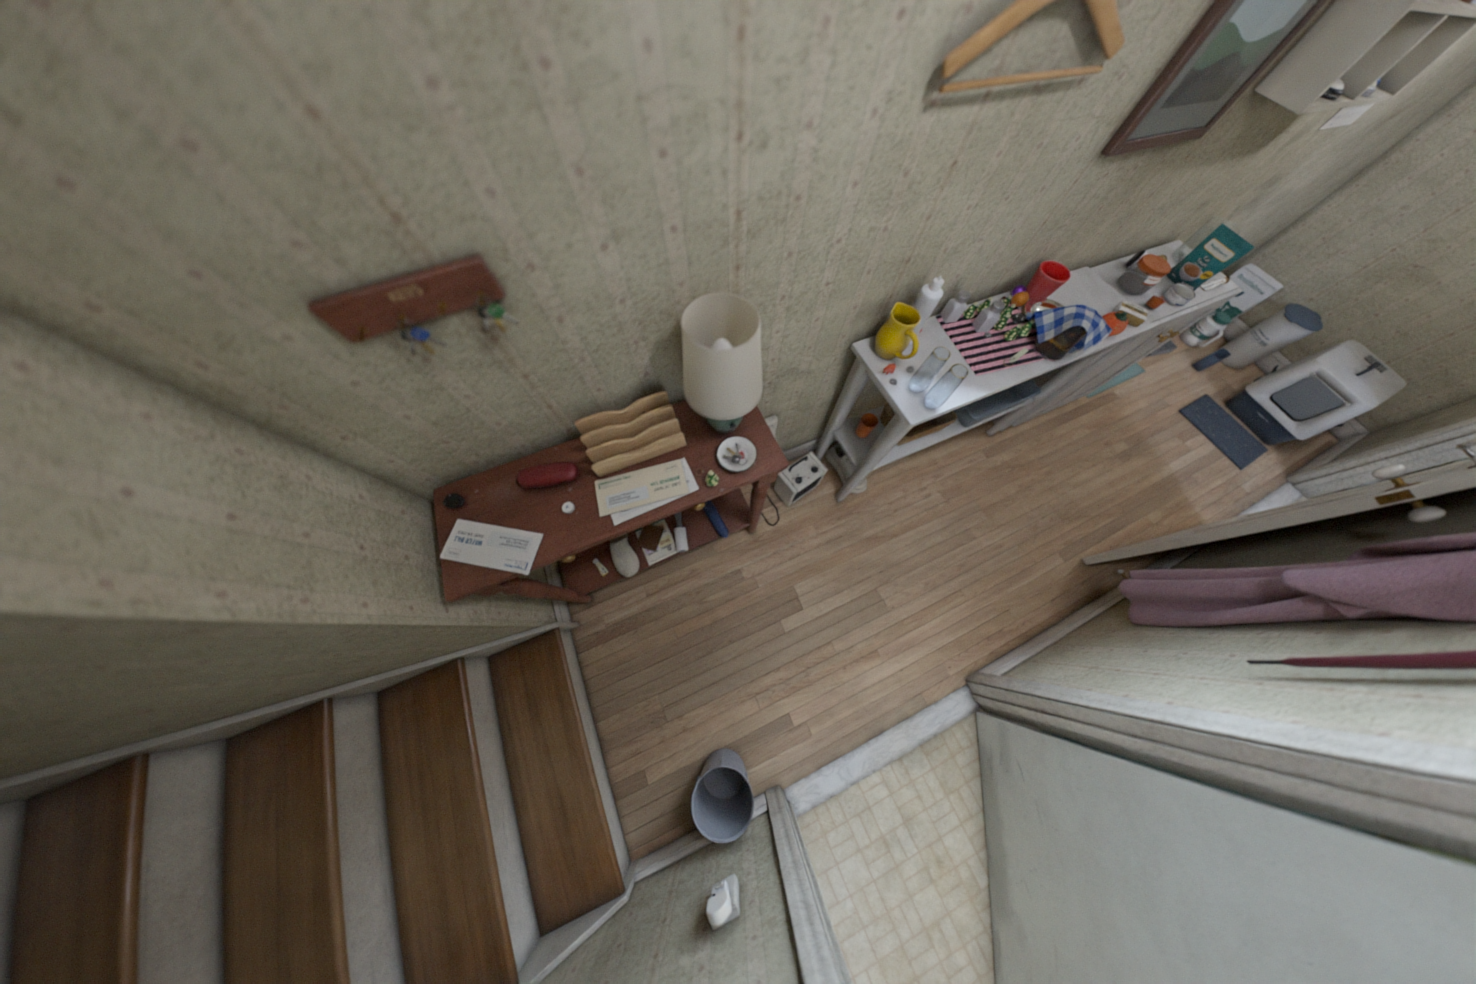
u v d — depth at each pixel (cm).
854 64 50.1
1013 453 189.6
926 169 70.2
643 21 38.6
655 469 93.4
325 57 31.7
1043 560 167.0
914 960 113.1
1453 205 139.8
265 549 53.9
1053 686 109.8
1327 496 126.8
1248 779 63.1
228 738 87.0
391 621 71.2
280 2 28.0
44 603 31.6
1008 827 116.4
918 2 46.3
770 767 134.2
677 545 145.2
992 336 114.4
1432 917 40.4
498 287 56.1
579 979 81.2
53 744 54.0
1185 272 126.8
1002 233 97.1
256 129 33.4
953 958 113.3
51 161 28.5
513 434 88.4
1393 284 163.3
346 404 63.2
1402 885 43.6
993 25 49.2
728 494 159.3
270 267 43.0
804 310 92.7
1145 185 103.1
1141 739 81.9
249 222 38.8
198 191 35.0
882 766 134.7
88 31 24.3
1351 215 167.4
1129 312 116.5
